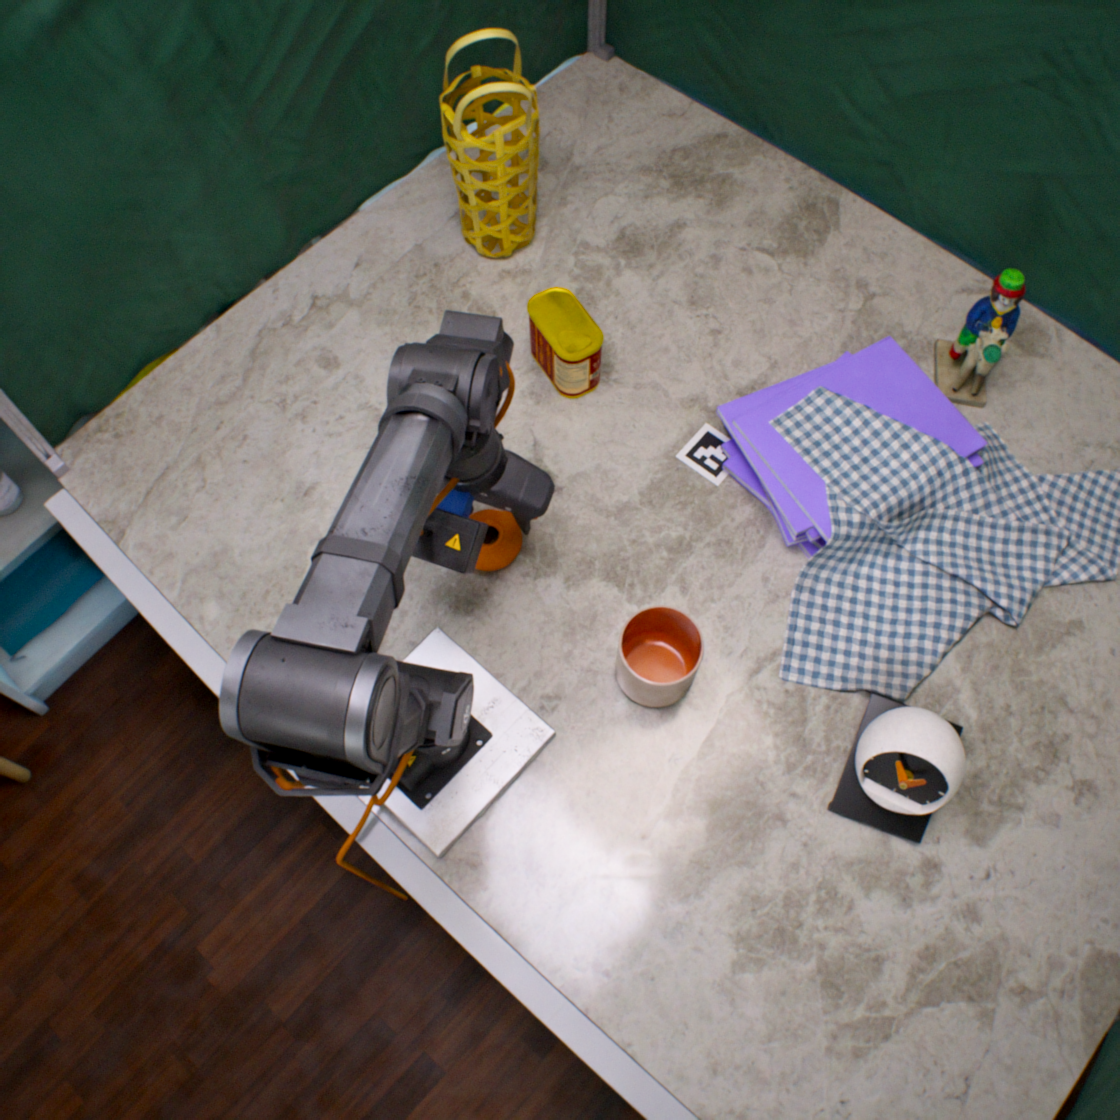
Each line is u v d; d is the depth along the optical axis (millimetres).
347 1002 1464
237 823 1586
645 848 867
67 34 763
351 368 1099
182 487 1031
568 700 928
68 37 766
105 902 1524
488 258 1171
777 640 955
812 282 1157
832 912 841
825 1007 805
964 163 1076
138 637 1732
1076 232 1034
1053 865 855
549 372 1072
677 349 1110
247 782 1617
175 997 1462
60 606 1643
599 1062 790
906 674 927
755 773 897
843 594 975
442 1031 1447
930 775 810
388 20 1034
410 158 1221
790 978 816
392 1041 1439
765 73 1187
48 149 816
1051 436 1062
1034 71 934
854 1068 783
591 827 876
